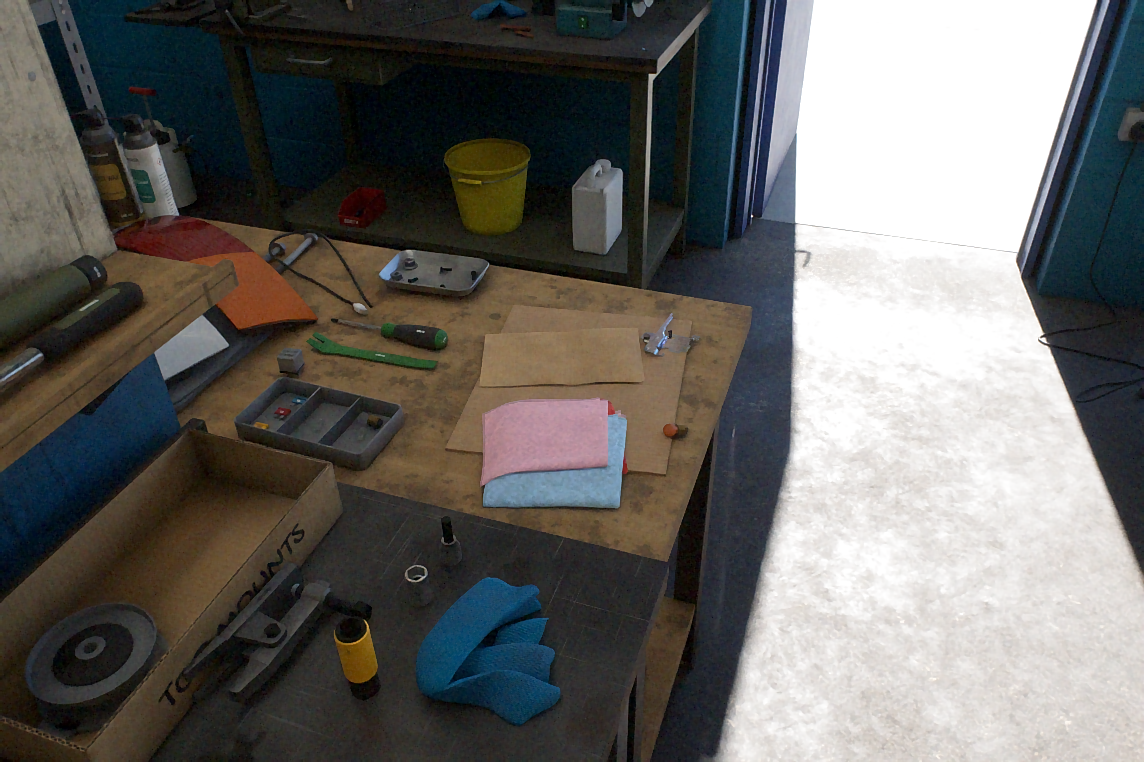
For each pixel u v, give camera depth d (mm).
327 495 972
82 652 807
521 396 1259
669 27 2592
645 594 912
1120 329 2913
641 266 2763
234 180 3992
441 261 1556
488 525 994
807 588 2068
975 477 2360
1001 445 2461
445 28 2623
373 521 1002
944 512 2258
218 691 828
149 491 976
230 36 2782
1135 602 2020
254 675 805
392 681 834
